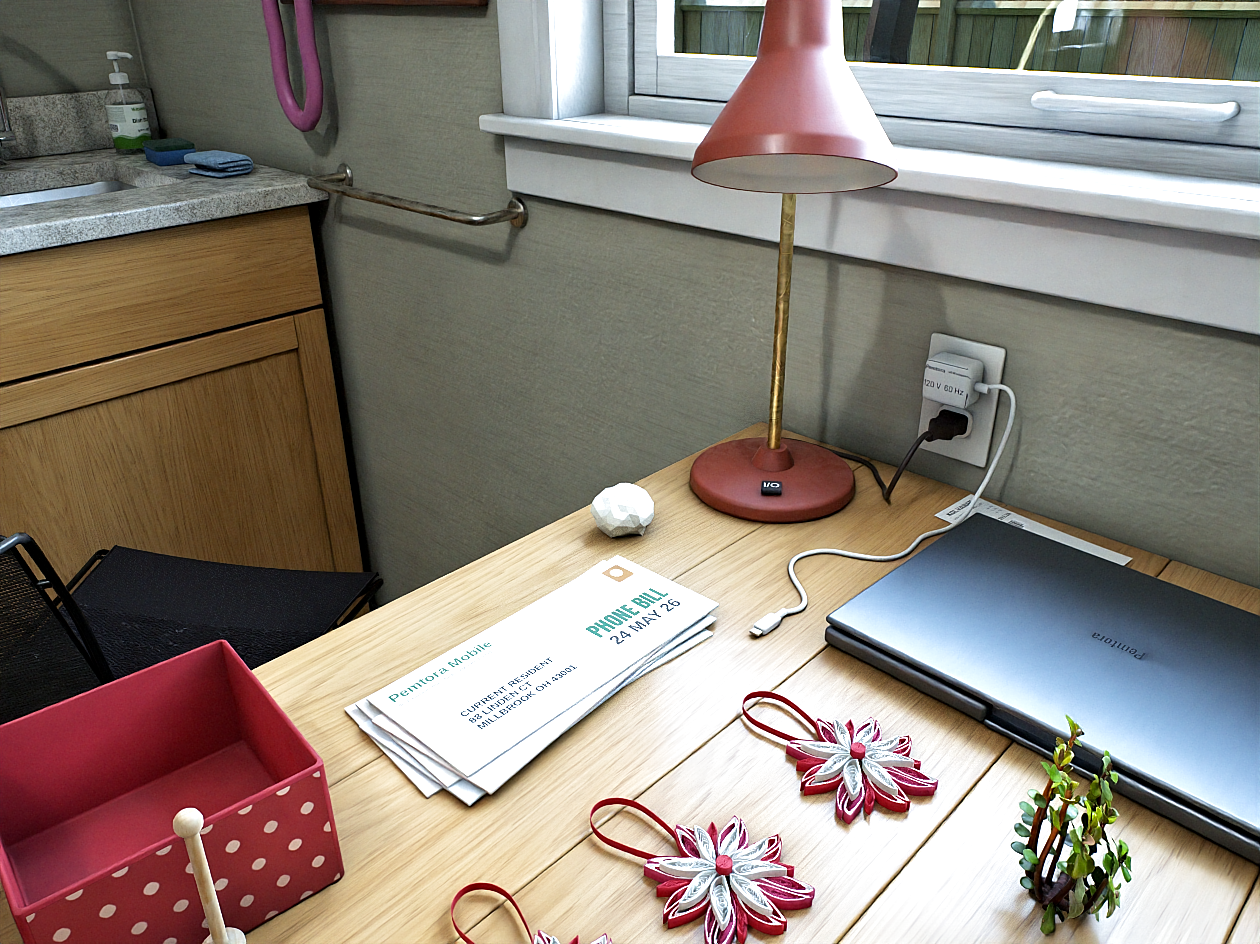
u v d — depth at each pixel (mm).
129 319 1393
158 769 587
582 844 547
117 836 551
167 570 1406
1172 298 732
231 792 580
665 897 515
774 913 497
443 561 1674
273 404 1604
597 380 1239
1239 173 752
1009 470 886
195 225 1419
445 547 1653
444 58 1240
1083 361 807
